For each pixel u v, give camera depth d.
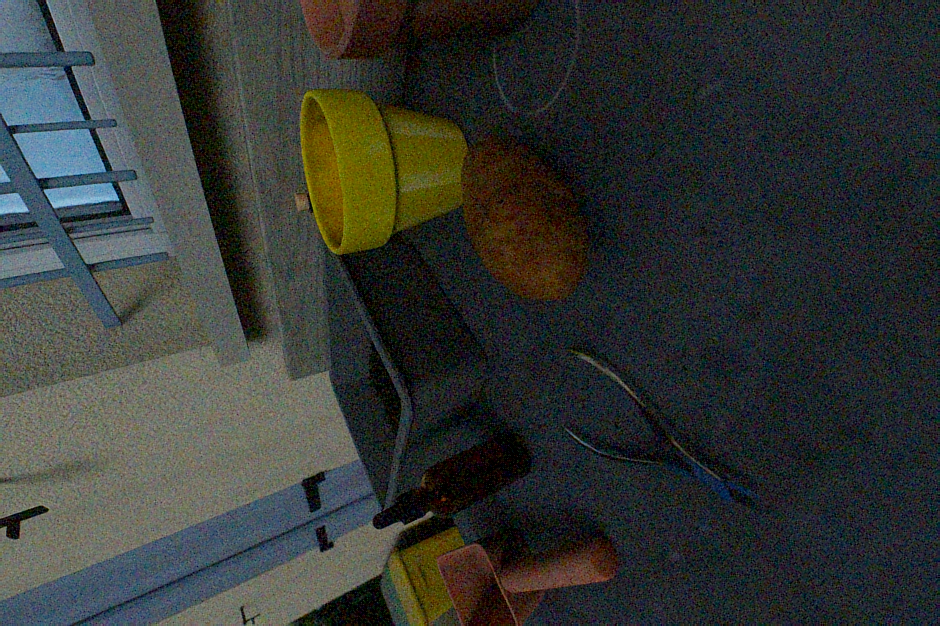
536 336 0.263
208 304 0.445
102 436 0.572
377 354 0.496
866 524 0.128
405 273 0.359
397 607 2.583
